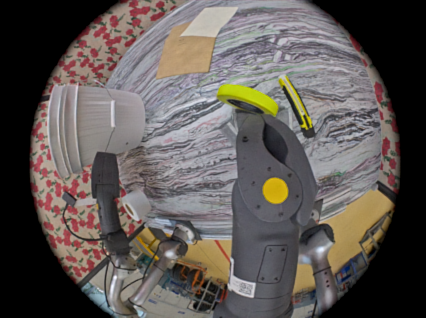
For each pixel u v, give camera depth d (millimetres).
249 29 154
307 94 180
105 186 177
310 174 61
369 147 112
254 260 51
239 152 86
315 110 185
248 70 211
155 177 420
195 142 315
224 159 304
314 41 94
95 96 146
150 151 387
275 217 55
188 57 233
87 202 138
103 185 173
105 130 205
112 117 207
